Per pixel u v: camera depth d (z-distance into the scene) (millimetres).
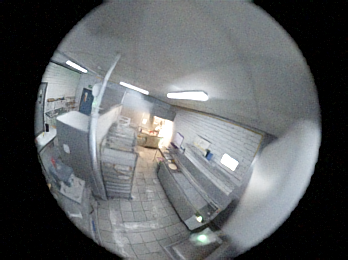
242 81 463
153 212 1248
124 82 2523
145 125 4802
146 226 764
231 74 470
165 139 4575
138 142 4254
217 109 1670
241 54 245
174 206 1509
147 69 968
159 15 148
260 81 323
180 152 3094
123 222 605
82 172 596
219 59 389
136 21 167
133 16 120
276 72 157
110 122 1394
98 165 812
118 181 1097
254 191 207
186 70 720
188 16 144
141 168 2781
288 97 182
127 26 193
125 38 318
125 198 1201
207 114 2667
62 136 340
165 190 2019
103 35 194
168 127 4658
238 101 807
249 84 437
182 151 3041
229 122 1868
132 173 1240
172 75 955
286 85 144
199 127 2815
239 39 166
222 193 1373
